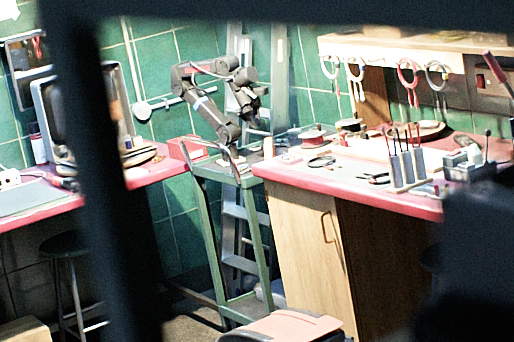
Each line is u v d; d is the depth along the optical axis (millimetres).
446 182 3689
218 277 4823
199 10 460
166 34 5420
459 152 3686
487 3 322
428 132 4277
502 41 321
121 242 646
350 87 4454
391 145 4143
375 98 4511
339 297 4119
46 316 5300
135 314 655
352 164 4072
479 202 613
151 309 660
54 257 4814
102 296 637
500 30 321
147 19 501
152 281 658
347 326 4130
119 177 640
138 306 656
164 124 5473
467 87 4133
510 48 319
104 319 645
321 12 391
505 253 606
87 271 5373
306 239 4197
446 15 338
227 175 4459
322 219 3997
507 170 669
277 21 415
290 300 4426
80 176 613
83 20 559
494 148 3948
